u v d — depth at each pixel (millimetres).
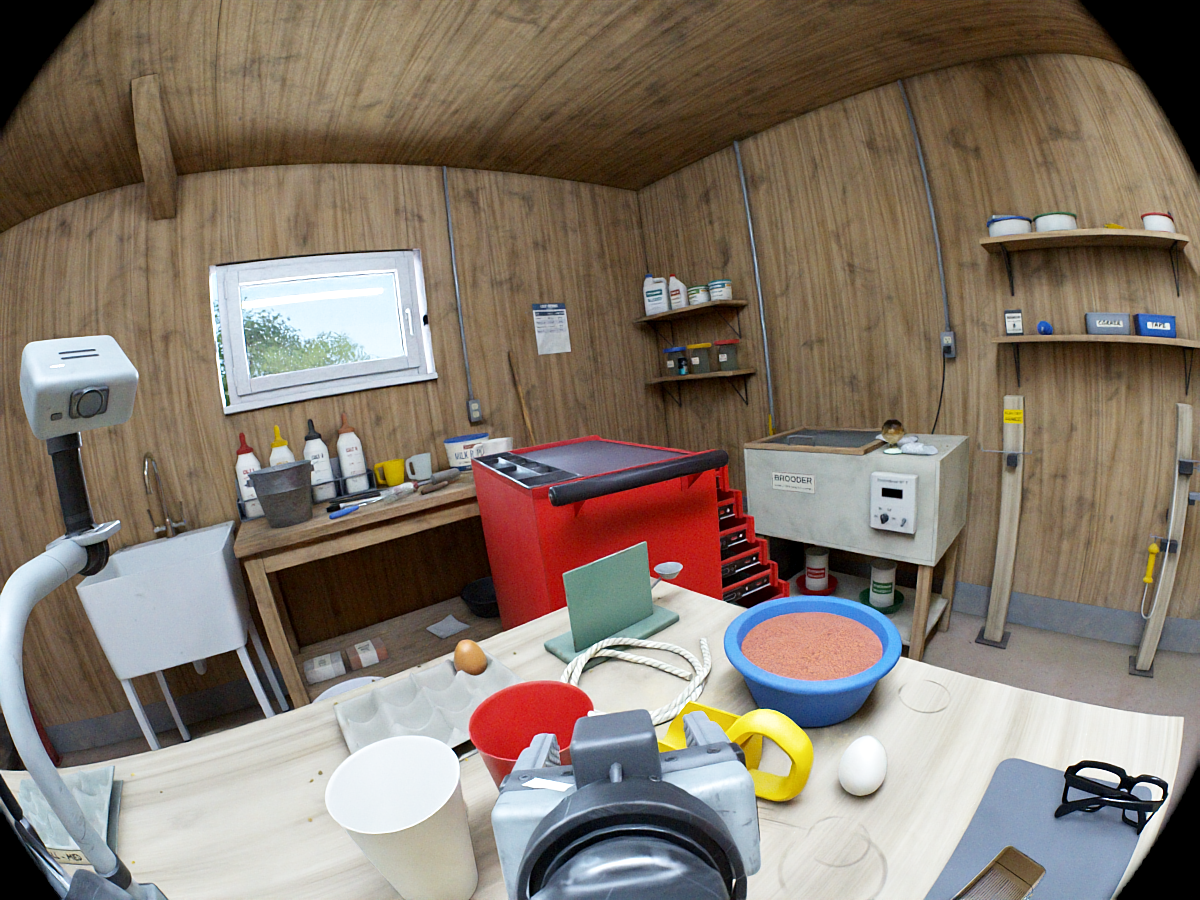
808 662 426
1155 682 858
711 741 171
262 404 1798
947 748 336
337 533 1551
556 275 2636
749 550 1301
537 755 185
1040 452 1460
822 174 1946
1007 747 305
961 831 247
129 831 270
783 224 2195
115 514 1455
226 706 1744
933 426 1778
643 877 80
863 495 1560
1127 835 119
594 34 1301
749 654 463
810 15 1149
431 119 1708
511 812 120
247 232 1691
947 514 1430
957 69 1253
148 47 655
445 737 463
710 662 548
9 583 151
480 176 2308
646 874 80
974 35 991
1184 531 906
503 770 296
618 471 1050
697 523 1159
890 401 1979
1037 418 1449
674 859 83
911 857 245
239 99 1161
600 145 2209
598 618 628
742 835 115
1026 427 1494
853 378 2107
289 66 1102
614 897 75
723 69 1551
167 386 1568
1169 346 888
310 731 489
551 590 1021
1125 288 1010
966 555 1791
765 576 1330
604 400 2897
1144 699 836
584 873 82
